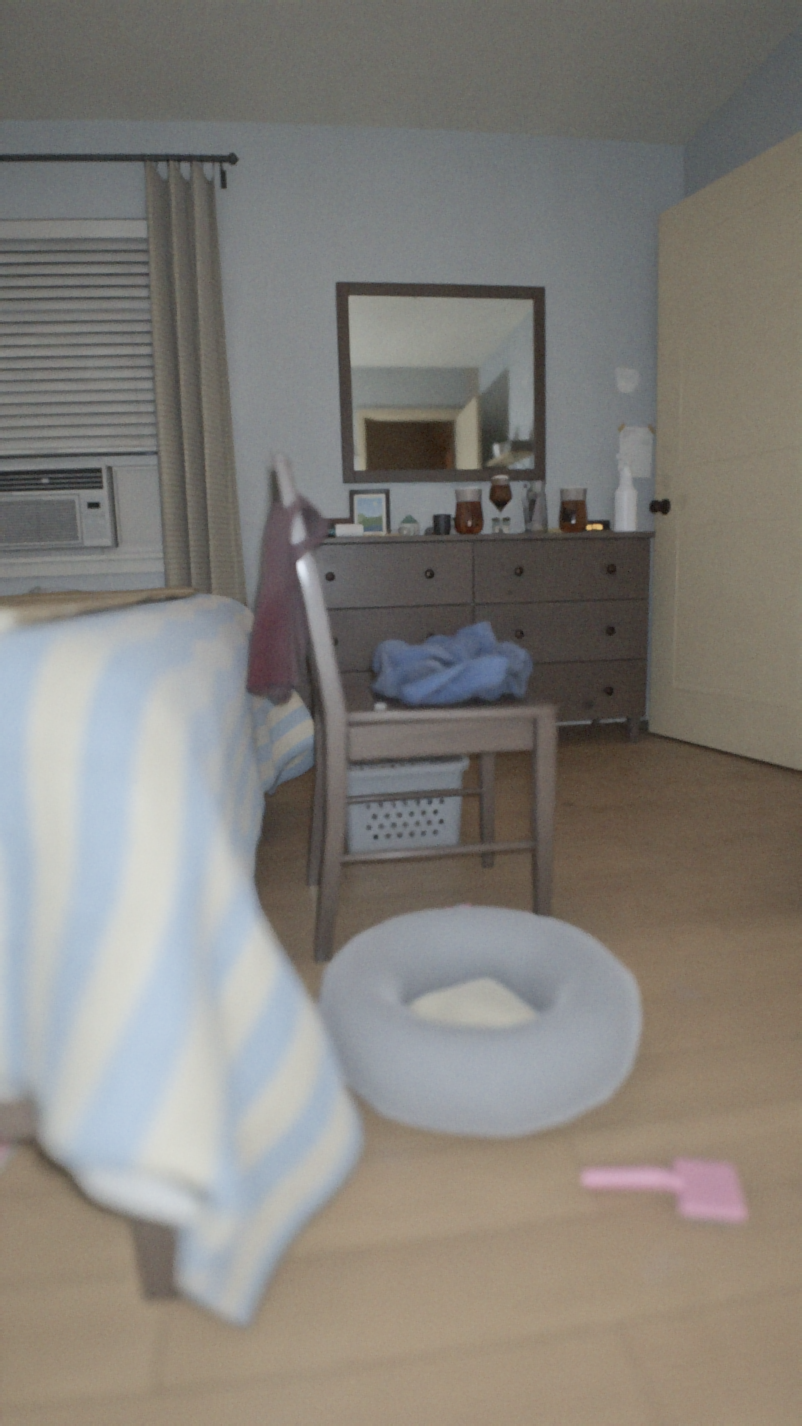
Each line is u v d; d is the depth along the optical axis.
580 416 3.211
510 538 2.773
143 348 2.981
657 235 3.118
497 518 3.146
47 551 3.102
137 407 3.014
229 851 0.656
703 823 2.056
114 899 0.561
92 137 2.780
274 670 1.335
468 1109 0.874
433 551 2.757
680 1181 0.813
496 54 2.484
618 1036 0.939
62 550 3.109
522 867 1.794
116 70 2.490
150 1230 0.695
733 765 2.644
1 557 3.082
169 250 2.844
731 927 1.455
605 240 3.095
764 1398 0.603
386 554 2.736
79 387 2.968
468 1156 0.899
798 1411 0.590
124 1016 0.514
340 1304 0.710
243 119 2.822
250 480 3.083
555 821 2.116
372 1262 0.756
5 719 0.601
